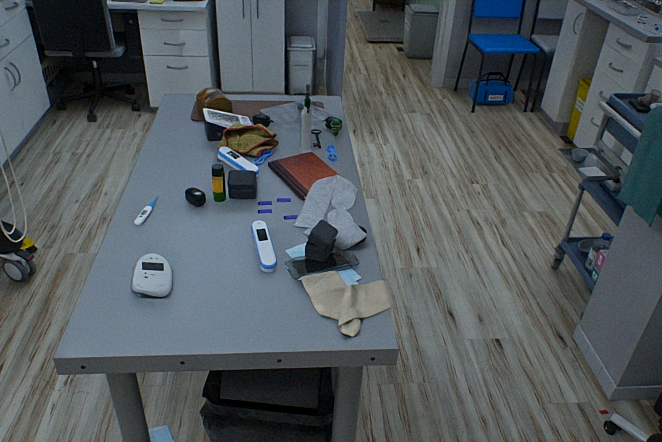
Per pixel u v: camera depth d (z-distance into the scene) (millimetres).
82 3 3390
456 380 2155
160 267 1238
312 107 2060
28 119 3428
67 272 2555
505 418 2025
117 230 1402
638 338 1948
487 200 3238
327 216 1495
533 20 4322
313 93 4420
